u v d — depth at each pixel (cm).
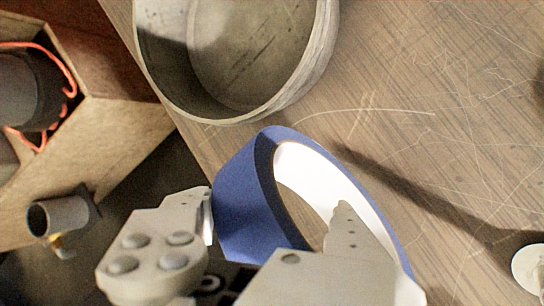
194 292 8.7
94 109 96.3
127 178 159.6
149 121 115.8
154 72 25.1
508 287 20.6
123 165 131.9
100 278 8.2
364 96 23.1
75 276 178.1
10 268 198.9
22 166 105.7
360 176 23.6
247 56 26.1
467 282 21.4
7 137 107.6
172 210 11.0
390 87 22.4
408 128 22.1
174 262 8.2
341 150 24.0
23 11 93.6
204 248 9.0
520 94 19.7
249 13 25.8
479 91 20.5
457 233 21.4
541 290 16.5
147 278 7.9
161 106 112.1
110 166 127.3
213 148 28.4
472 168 20.8
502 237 20.5
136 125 113.7
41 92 92.1
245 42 26.1
